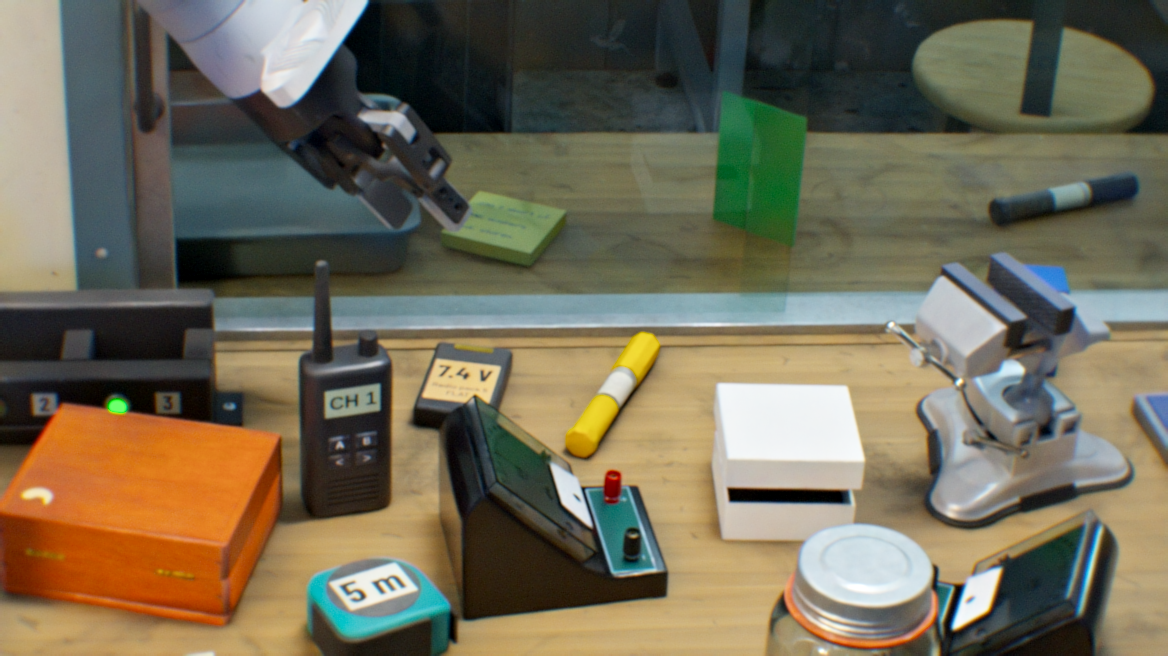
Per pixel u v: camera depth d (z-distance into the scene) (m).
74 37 1.627
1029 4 4.364
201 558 1.467
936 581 1.514
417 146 1.508
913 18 4.356
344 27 1.455
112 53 1.636
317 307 1.522
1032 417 1.628
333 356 1.547
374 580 1.476
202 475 1.523
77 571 1.489
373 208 1.605
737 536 1.595
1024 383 1.636
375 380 1.549
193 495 1.504
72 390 1.627
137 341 1.685
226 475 1.524
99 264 1.720
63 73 1.647
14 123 1.662
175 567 1.474
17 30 1.626
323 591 1.466
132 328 1.679
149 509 1.489
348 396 1.548
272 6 1.466
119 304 1.670
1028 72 3.121
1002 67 3.276
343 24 1.454
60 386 1.624
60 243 1.714
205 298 1.680
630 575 1.526
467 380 1.712
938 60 3.283
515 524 1.486
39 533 1.478
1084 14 4.385
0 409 1.620
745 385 1.636
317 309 1.523
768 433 1.587
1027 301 1.586
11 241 1.709
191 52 1.474
